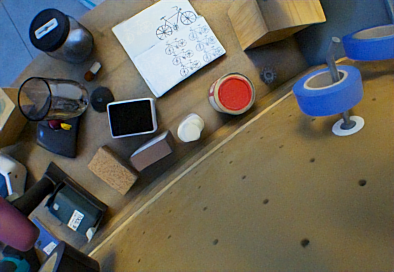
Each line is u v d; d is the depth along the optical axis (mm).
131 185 337
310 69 466
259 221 124
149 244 166
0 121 136
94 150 304
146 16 279
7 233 102
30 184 225
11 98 145
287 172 154
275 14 263
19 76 173
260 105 405
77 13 614
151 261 140
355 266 69
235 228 130
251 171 185
